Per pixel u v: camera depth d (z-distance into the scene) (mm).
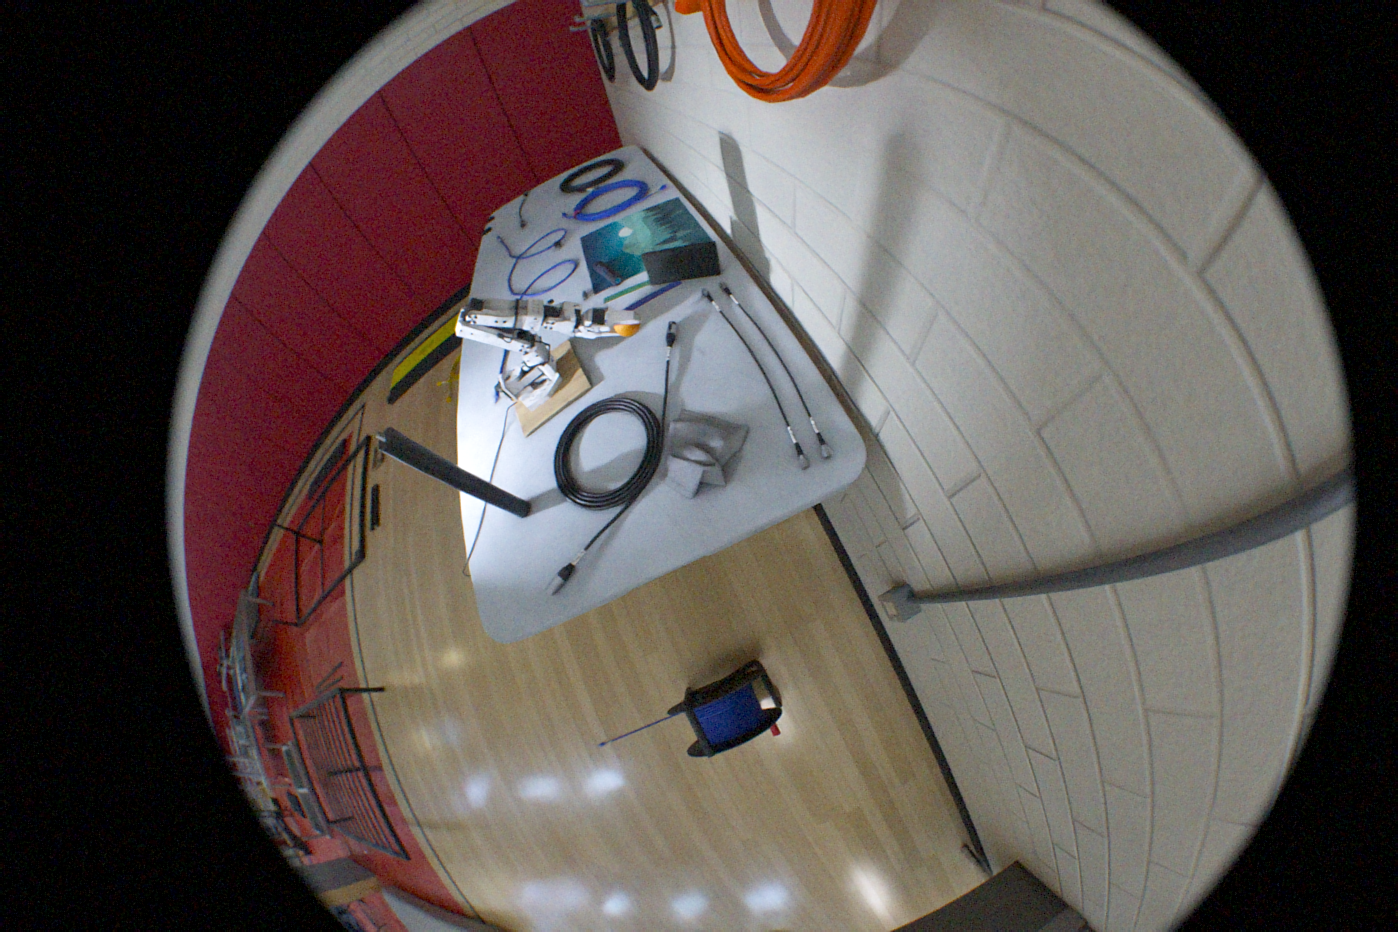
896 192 258
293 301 675
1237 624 76
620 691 1134
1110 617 218
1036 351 219
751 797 998
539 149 1280
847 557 1134
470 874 764
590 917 763
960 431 367
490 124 921
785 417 581
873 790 978
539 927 684
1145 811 128
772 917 796
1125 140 51
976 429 338
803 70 155
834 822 947
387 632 1205
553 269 774
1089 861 203
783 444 572
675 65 407
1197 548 108
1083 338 170
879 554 833
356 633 1198
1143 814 130
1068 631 282
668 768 1041
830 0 74
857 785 990
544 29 496
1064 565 271
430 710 1087
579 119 1227
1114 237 105
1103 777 220
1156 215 68
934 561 563
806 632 1171
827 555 1244
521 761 1037
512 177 1348
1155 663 161
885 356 445
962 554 466
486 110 815
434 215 1201
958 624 553
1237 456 75
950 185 199
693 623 1199
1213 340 71
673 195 845
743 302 671
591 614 1222
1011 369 255
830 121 256
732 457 567
